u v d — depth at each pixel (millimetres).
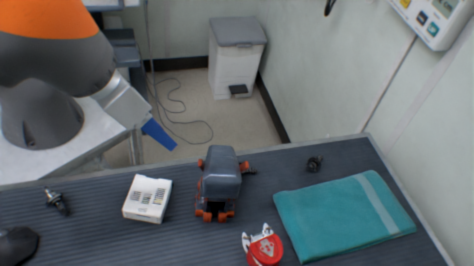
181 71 2559
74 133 1231
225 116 2350
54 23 443
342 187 1069
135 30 2255
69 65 487
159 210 933
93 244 895
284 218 983
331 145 1200
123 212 928
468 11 956
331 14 1589
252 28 2186
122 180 1015
